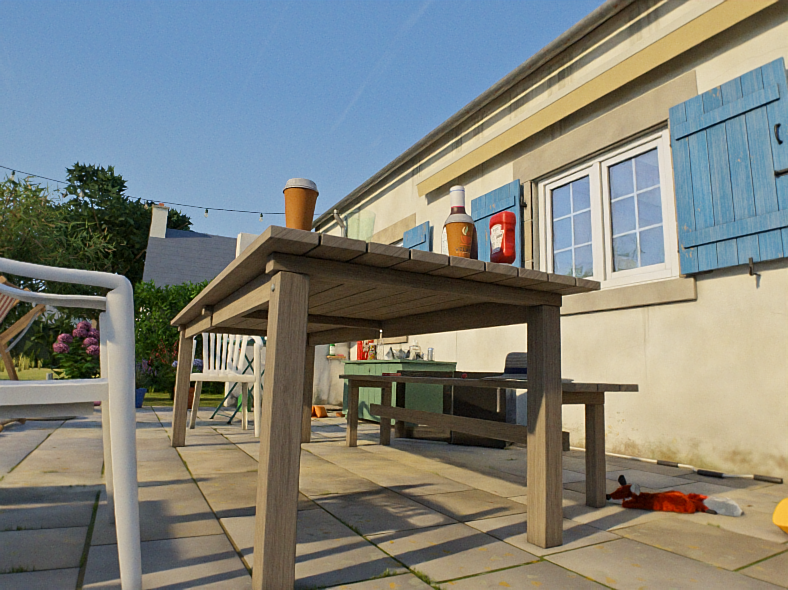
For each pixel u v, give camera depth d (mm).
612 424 3084
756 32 2514
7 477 1839
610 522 1571
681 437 2683
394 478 2189
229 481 2003
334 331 2878
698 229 2642
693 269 2646
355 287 1473
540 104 3728
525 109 4120
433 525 1515
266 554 967
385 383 3267
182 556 1172
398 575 1117
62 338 5868
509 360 1968
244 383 3792
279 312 1042
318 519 1532
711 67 2725
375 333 2404
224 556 1188
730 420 2464
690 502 1688
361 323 2305
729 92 2547
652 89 3059
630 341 3035
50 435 3001
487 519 1588
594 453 1779
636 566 1190
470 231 1234
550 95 3871
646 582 1092
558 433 1384
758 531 1464
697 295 2689
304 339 1061
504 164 4296
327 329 2947
